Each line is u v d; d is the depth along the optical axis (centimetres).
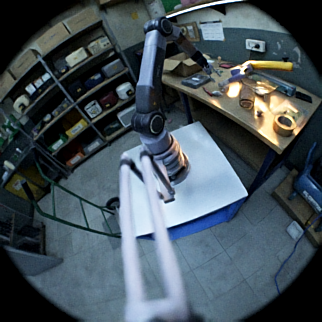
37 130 155.9
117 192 165.0
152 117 43.5
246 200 104.4
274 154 51.5
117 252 119.5
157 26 31.3
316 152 67.5
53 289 101.2
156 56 36.5
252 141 113.7
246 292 64.5
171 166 59.5
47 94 157.5
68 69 131.9
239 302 61.3
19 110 118.9
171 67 98.3
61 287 102.6
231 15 63.5
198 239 106.0
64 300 90.6
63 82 160.3
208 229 108.3
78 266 118.1
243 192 54.5
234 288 70.5
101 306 84.3
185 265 95.8
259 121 54.5
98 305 85.3
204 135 81.3
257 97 64.2
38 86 121.7
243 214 104.3
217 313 61.2
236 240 94.0
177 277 10.4
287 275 57.5
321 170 49.6
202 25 94.9
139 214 65.4
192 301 74.3
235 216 106.1
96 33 135.1
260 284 63.9
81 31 108.6
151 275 97.8
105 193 170.4
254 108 60.2
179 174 66.2
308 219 68.1
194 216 56.4
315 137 63.9
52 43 95.9
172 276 10.4
